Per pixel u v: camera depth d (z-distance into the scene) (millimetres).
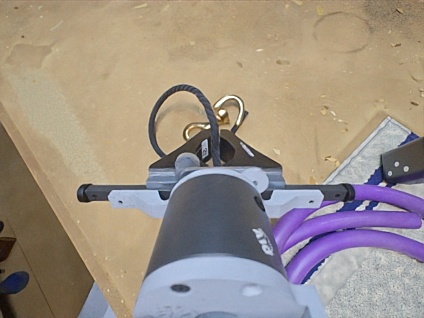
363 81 262
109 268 222
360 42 283
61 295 1011
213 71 296
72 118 295
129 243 229
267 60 291
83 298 995
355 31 290
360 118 246
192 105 280
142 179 252
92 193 118
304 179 230
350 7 306
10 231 1154
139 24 347
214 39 316
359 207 209
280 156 242
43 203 1188
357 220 190
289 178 232
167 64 310
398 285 185
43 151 283
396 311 179
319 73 274
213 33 321
